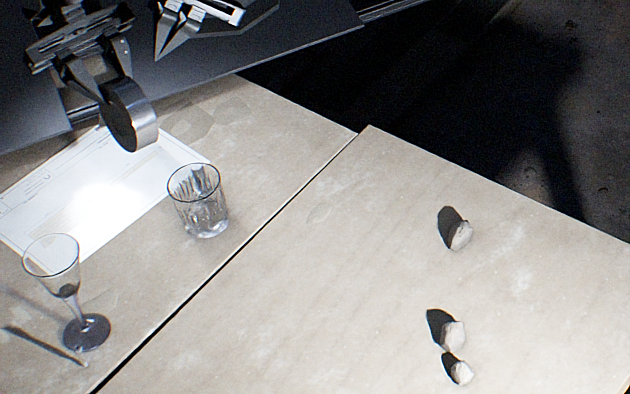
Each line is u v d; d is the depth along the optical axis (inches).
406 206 84.52
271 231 83.58
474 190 85.19
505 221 83.36
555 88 133.56
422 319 78.59
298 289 80.44
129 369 77.05
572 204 123.27
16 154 88.95
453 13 139.41
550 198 123.87
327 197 85.29
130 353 77.96
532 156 127.50
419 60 134.91
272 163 87.47
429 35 137.37
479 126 130.45
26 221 84.90
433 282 80.39
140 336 78.58
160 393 75.87
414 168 86.67
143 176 87.10
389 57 135.28
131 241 83.49
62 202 85.86
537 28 139.64
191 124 90.14
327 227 83.62
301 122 89.89
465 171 86.32
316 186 85.96
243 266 81.80
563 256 81.32
